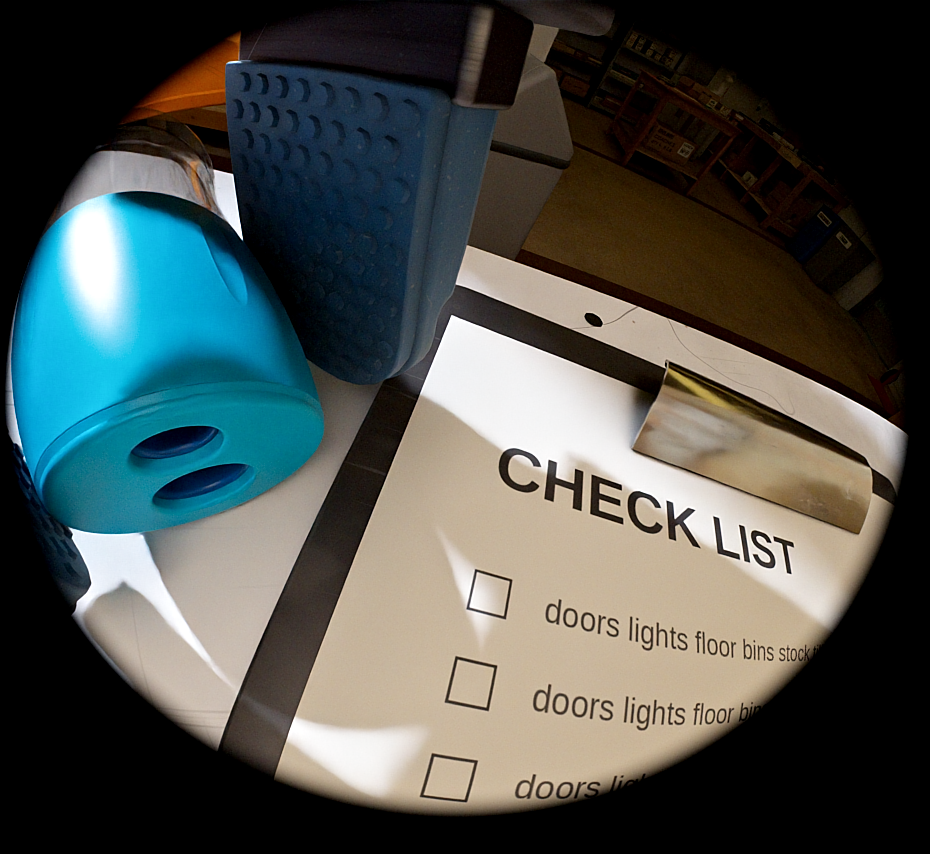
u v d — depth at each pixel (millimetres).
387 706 53
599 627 69
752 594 84
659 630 72
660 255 2441
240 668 53
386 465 77
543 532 77
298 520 69
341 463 78
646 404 110
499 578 69
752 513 99
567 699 60
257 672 51
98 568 54
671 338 144
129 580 54
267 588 61
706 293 2340
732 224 3605
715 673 70
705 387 102
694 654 71
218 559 61
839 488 106
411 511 72
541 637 65
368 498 72
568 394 103
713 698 66
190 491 57
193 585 58
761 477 101
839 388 2292
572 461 90
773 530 98
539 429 93
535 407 96
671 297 2135
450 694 56
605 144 3772
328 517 68
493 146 1015
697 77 4366
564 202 2440
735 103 4601
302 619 57
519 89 895
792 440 104
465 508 75
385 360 62
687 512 92
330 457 78
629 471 94
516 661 62
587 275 1965
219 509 61
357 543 67
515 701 58
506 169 1090
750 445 101
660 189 3410
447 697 56
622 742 58
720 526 93
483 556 71
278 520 68
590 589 73
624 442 99
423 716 53
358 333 61
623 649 68
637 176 3411
